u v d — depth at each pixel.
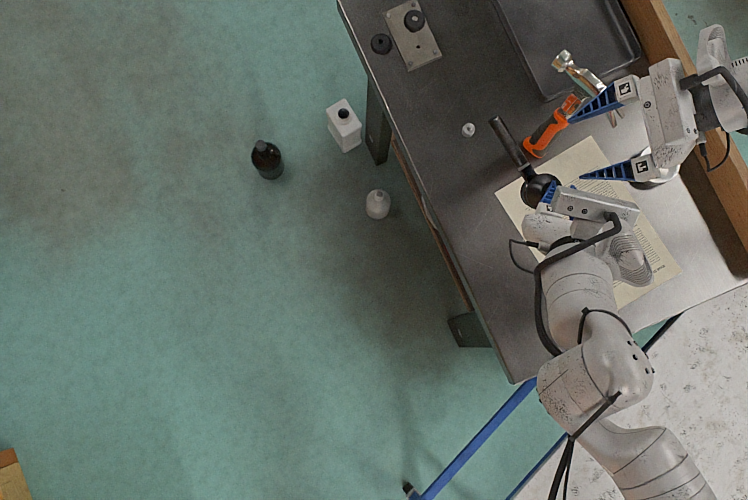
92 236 2.149
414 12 1.265
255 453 2.077
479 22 1.341
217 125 2.191
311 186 2.170
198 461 2.074
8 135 2.184
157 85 2.205
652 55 1.312
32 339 2.113
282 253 2.146
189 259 2.142
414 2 1.330
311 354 2.111
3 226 2.151
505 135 0.968
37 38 2.219
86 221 2.154
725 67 0.774
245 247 2.147
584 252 0.774
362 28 1.339
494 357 2.112
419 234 2.154
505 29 1.333
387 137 1.911
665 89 0.778
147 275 2.136
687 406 1.314
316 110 2.198
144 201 2.162
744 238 1.280
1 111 2.192
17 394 2.095
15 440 2.080
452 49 1.335
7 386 2.097
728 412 1.313
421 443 2.082
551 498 0.697
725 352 1.326
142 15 2.230
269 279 2.136
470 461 2.077
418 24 1.263
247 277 2.137
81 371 2.103
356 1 1.345
